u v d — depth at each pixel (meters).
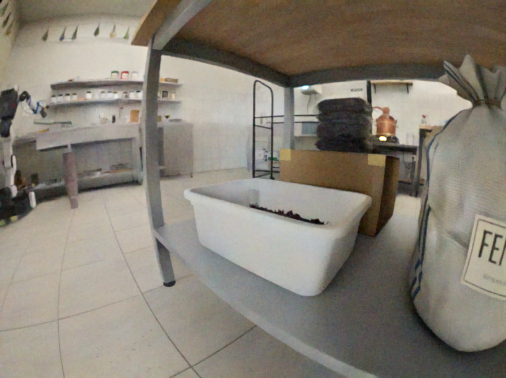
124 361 0.286
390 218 0.619
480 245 0.098
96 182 2.481
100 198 1.783
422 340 0.154
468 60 0.096
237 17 0.374
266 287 0.309
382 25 0.314
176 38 0.444
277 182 0.552
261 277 0.337
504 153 0.079
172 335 0.404
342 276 0.328
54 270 0.523
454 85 0.151
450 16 0.145
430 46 0.311
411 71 0.478
